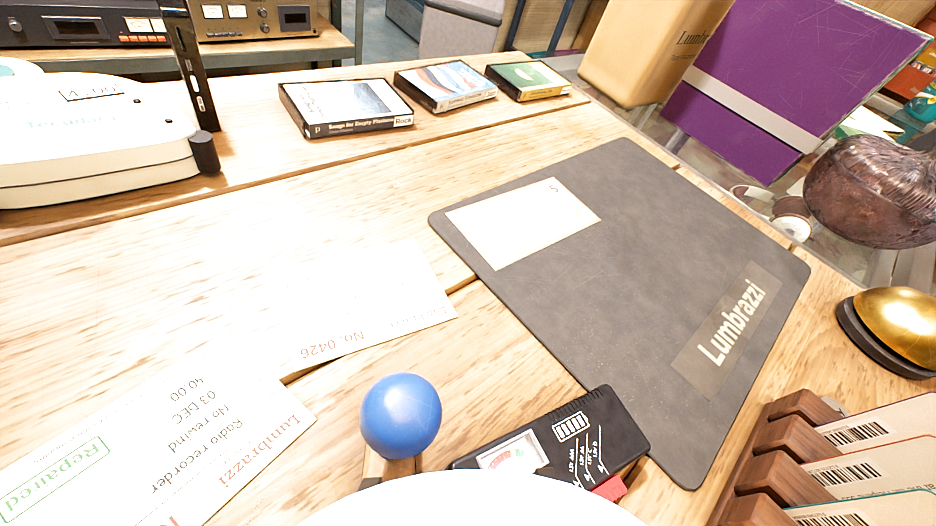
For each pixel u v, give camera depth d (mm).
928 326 314
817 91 444
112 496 157
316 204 289
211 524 160
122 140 233
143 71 1105
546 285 293
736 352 299
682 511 213
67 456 162
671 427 242
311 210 284
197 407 184
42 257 212
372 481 84
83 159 224
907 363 327
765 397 281
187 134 254
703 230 401
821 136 455
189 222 250
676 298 322
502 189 356
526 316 269
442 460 199
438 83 430
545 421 200
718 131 530
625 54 532
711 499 222
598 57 564
